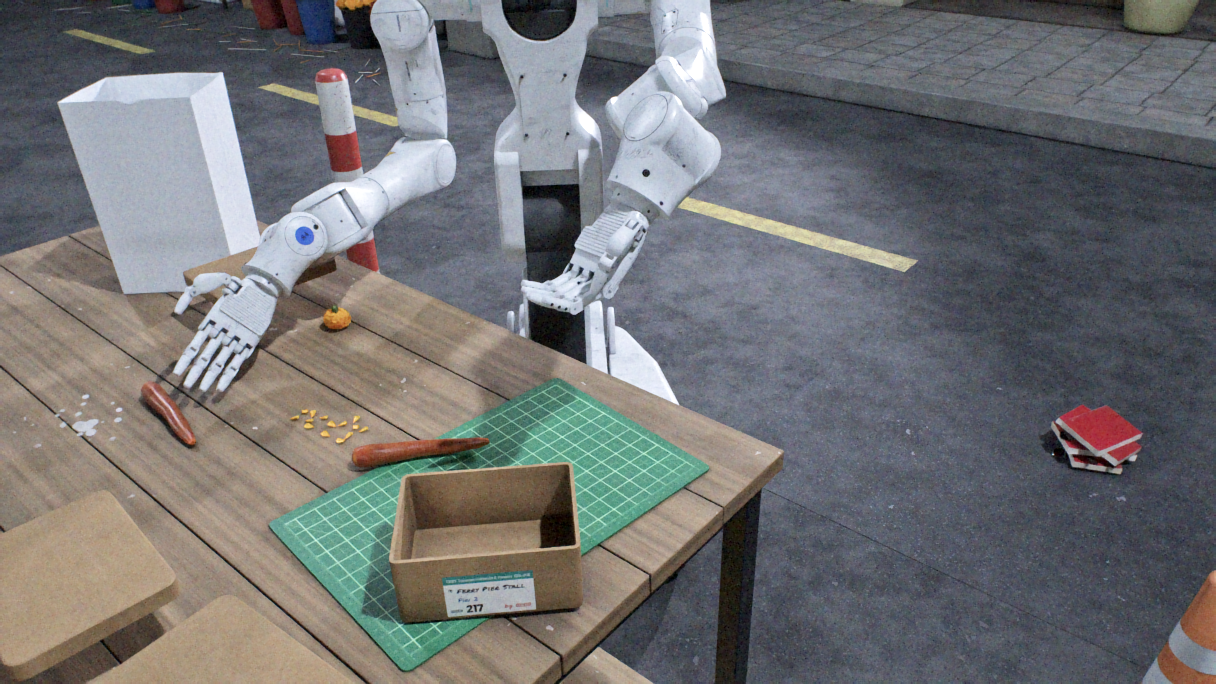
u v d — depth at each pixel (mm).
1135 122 4384
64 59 6666
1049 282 3253
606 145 4689
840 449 2436
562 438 1201
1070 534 2136
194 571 1008
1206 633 1409
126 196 1513
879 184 4125
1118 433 2343
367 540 1040
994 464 2367
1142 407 2575
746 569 1247
